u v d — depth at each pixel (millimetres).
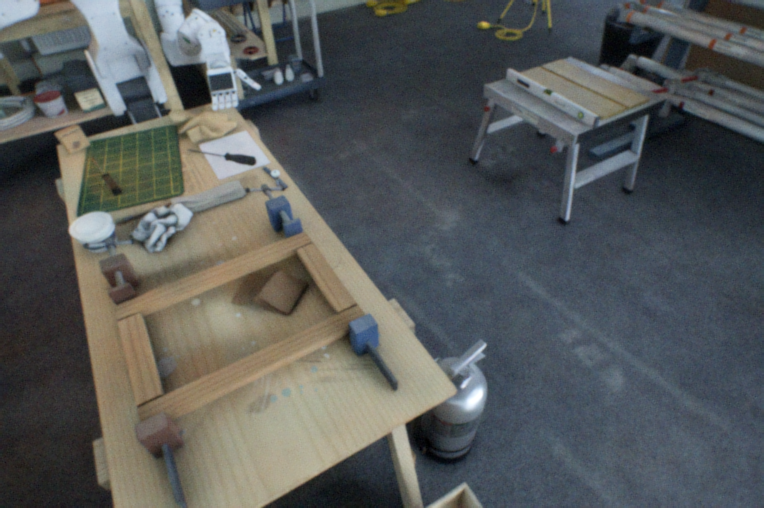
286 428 831
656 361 1726
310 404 861
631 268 2060
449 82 3446
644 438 1527
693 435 1527
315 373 907
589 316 1885
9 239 2379
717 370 1690
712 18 2150
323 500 1433
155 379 847
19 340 1919
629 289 1976
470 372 1186
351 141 2916
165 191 1352
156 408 806
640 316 1874
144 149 1524
